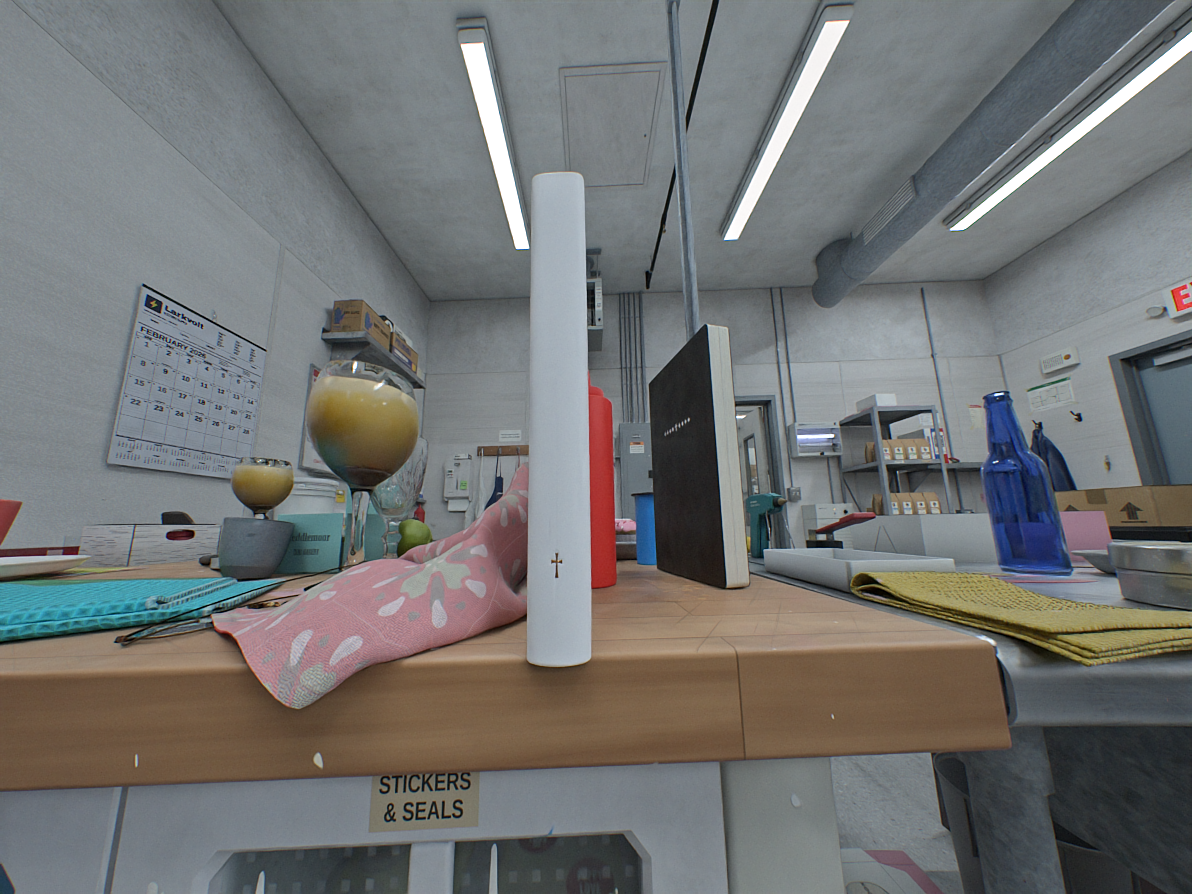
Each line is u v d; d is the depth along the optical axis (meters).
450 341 3.480
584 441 0.144
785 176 2.331
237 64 1.617
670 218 2.635
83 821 0.144
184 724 0.129
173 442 1.335
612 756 0.131
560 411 0.143
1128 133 2.108
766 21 1.606
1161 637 0.183
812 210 2.590
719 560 0.266
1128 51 1.734
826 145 2.143
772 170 2.185
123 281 1.208
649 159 2.197
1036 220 2.716
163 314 1.310
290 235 1.892
